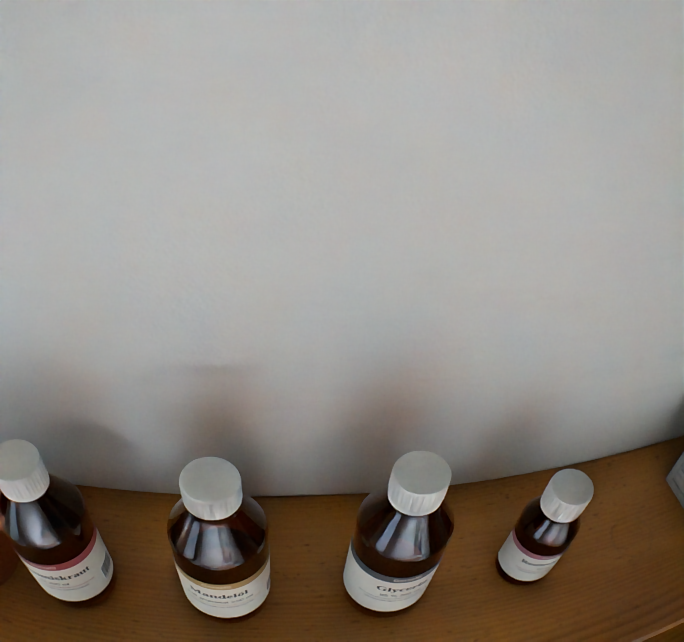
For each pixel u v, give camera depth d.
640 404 0.407
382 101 0.284
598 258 0.333
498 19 0.266
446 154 0.298
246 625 0.308
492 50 0.273
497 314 0.347
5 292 0.327
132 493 0.413
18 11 0.253
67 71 0.269
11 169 0.291
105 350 0.348
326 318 0.342
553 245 0.326
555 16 0.265
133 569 0.344
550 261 0.332
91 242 0.313
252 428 0.384
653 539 0.337
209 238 0.314
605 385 0.389
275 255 0.321
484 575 0.340
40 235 0.310
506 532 0.375
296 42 0.269
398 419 0.386
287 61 0.273
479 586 0.331
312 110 0.285
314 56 0.273
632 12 0.263
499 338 0.357
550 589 0.317
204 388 0.365
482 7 0.263
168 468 0.404
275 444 0.393
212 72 0.274
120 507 0.398
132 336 0.344
